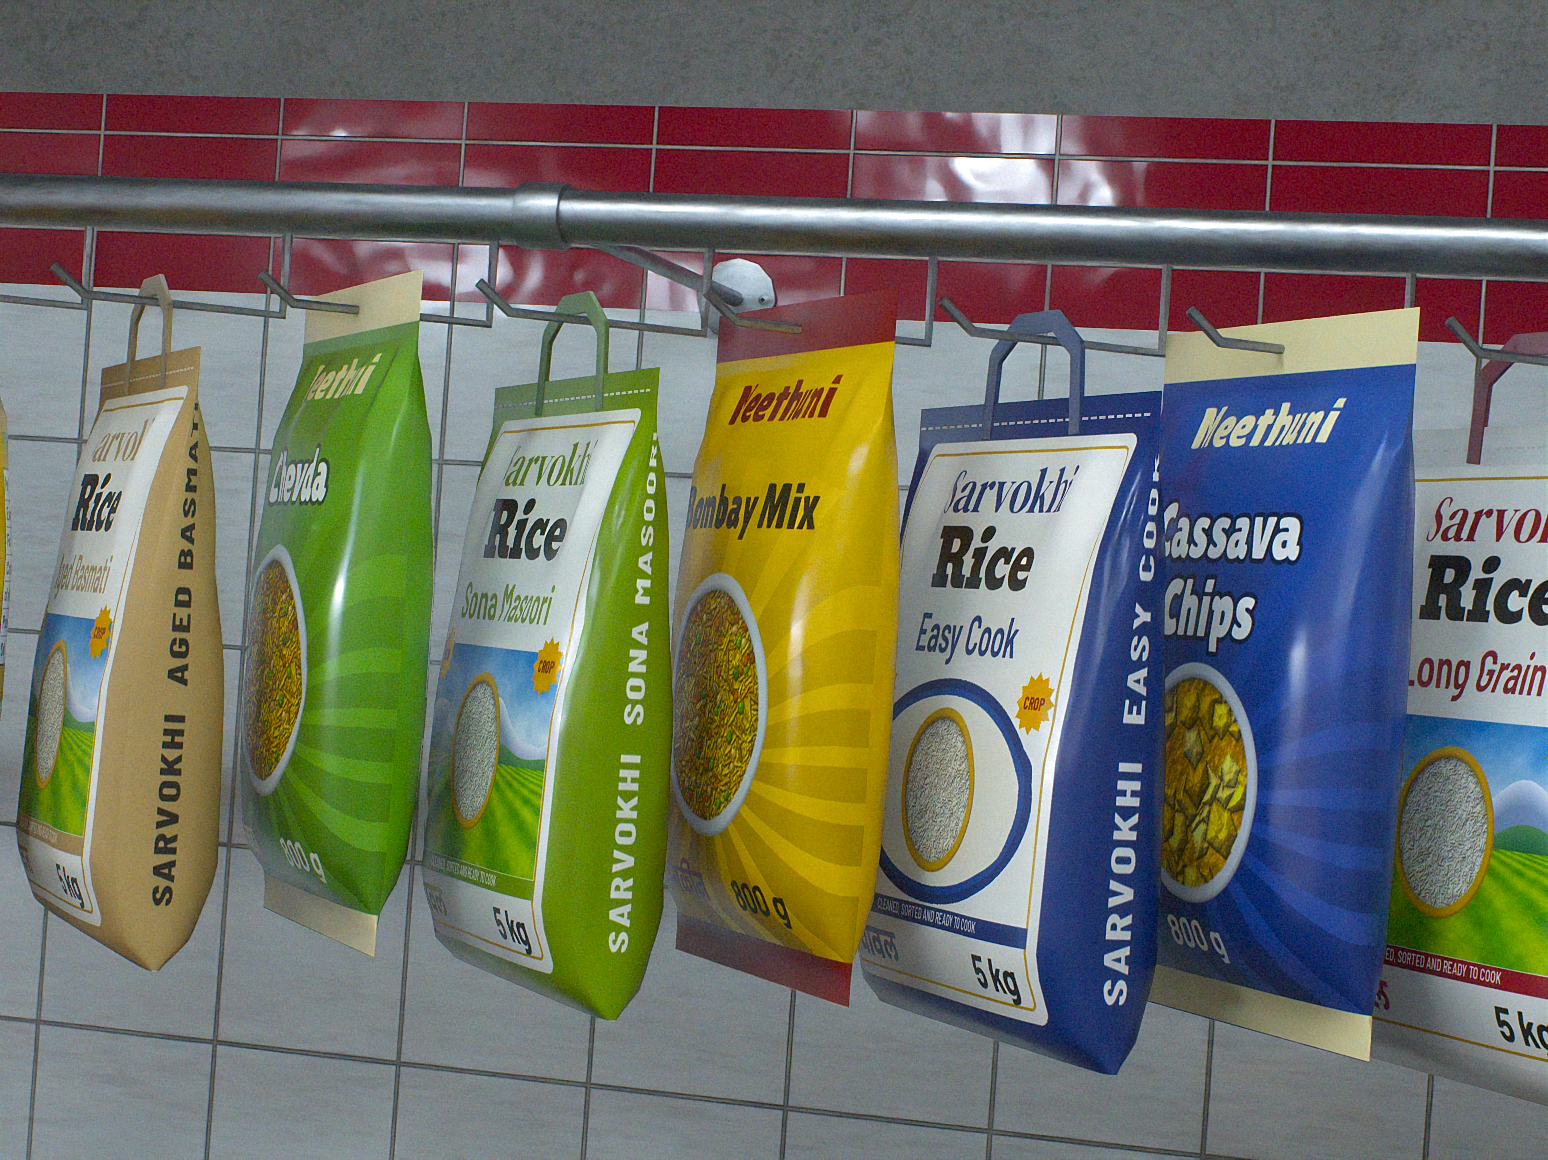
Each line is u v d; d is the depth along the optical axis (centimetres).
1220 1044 207.1
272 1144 225.9
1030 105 212.6
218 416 228.8
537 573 168.5
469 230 178.6
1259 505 157.3
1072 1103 209.7
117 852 167.1
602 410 167.2
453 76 224.5
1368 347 154.2
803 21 217.3
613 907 160.5
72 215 185.7
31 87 233.9
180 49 230.6
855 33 216.2
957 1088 211.9
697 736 168.0
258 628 176.4
